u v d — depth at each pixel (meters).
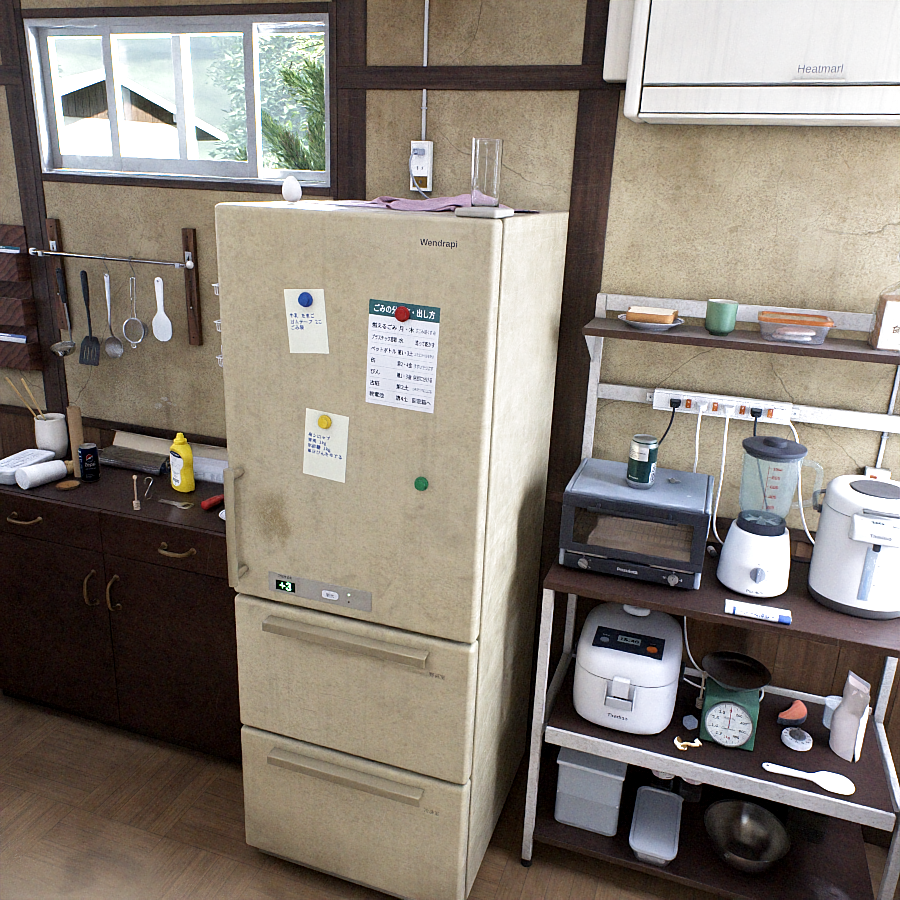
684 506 1.919
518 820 2.466
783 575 1.955
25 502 2.565
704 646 2.441
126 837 2.351
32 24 2.595
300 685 2.024
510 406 1.835
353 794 2.070
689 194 2.097
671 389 2.199
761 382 2.171
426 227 1.578
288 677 2.030
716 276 2.132
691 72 1.833
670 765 2.043
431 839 2.026
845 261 2.024
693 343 1.964
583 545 2.016
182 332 2.742
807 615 1.903
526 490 2.134
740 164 2.039
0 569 2.692
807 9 1.728
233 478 1.848
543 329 2.055
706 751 2.076
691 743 2.096
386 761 2.002
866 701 2.005
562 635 2.585
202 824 2.406
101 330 2.852
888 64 1.709
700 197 2.091
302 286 1.704
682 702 2.268
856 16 1.704
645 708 2.076
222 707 2.537
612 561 2.000
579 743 2.114
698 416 2.251
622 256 2.196
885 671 2.225
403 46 2.230
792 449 1.889
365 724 1.990
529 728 2.729
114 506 2.511
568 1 2.063
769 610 1.914
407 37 2.219
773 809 2.395
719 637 2.418
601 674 2.087
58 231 2.779
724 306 1.954
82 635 2.654
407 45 2.226
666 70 1.848
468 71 2.185
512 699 2.357
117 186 2.662
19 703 2.912
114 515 2.456
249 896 2.175
